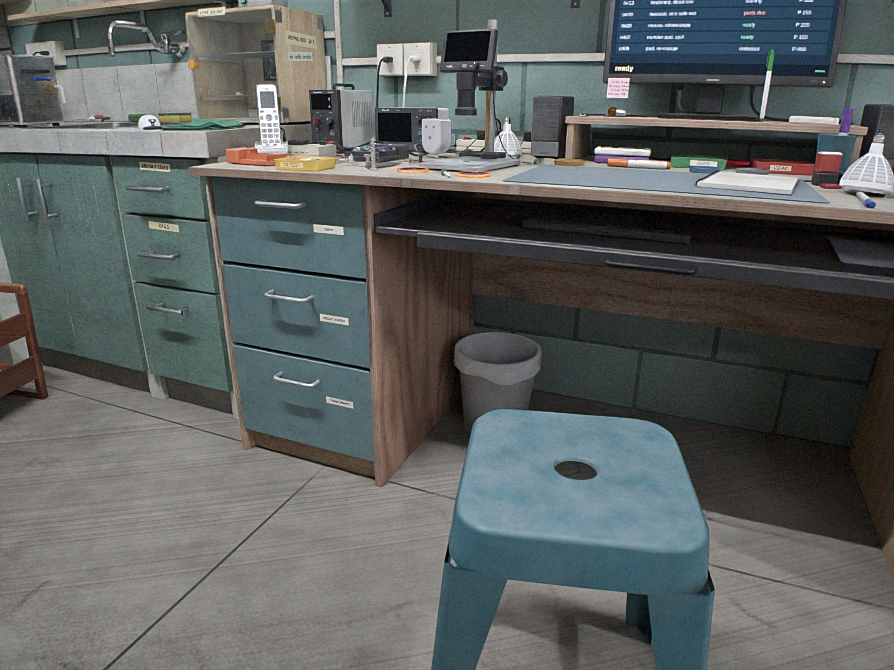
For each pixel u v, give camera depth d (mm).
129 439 1658
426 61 1683
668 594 637
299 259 1329
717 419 1747
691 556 627
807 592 1141
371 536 1299
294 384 1413
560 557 645
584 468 1545
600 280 1696
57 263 1834
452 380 1820
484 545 658
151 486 1456
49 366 2109
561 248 1059
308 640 1042
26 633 1035
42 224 1801
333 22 1800
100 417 1771
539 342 1891
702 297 1601
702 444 1652
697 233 1175
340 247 1275
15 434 1672
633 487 725
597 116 1439
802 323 1522
